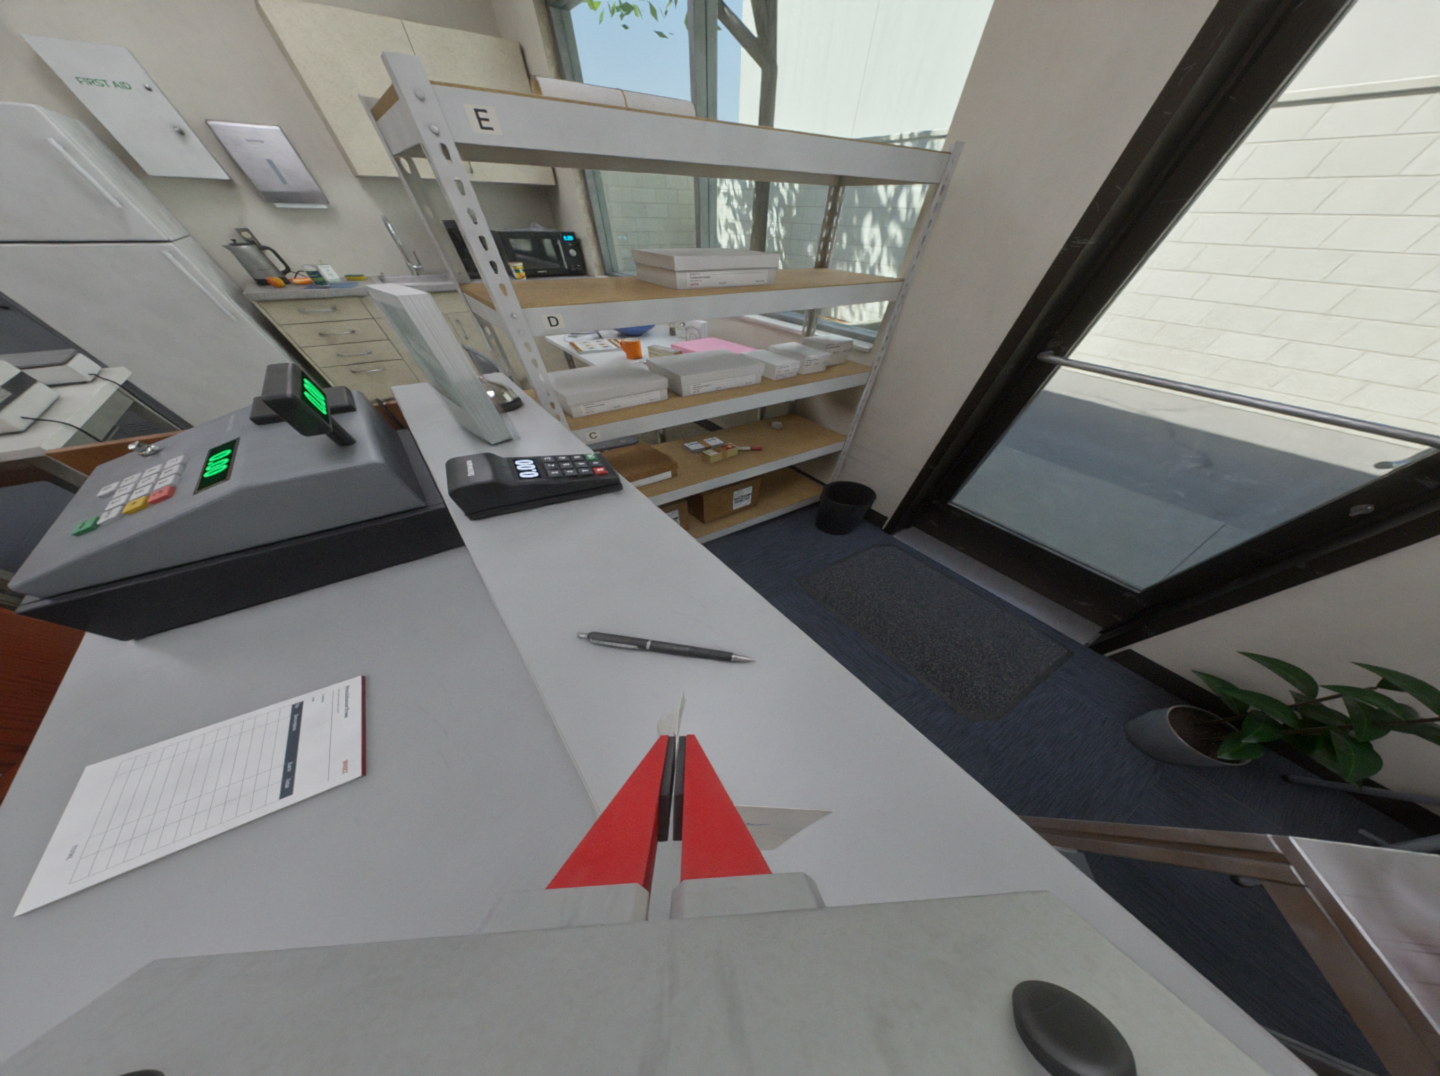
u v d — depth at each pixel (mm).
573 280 996
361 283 2336
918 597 1573
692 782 80
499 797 351
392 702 415
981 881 199
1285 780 1084
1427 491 796
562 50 1931
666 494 1347
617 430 1042
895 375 1426
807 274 1205
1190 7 656
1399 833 998
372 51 1829
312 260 2394
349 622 492
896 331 1335
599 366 1152
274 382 399
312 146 2096
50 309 1726
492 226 2682
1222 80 712
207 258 2079
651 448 1437
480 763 372
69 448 566
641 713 261
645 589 346
